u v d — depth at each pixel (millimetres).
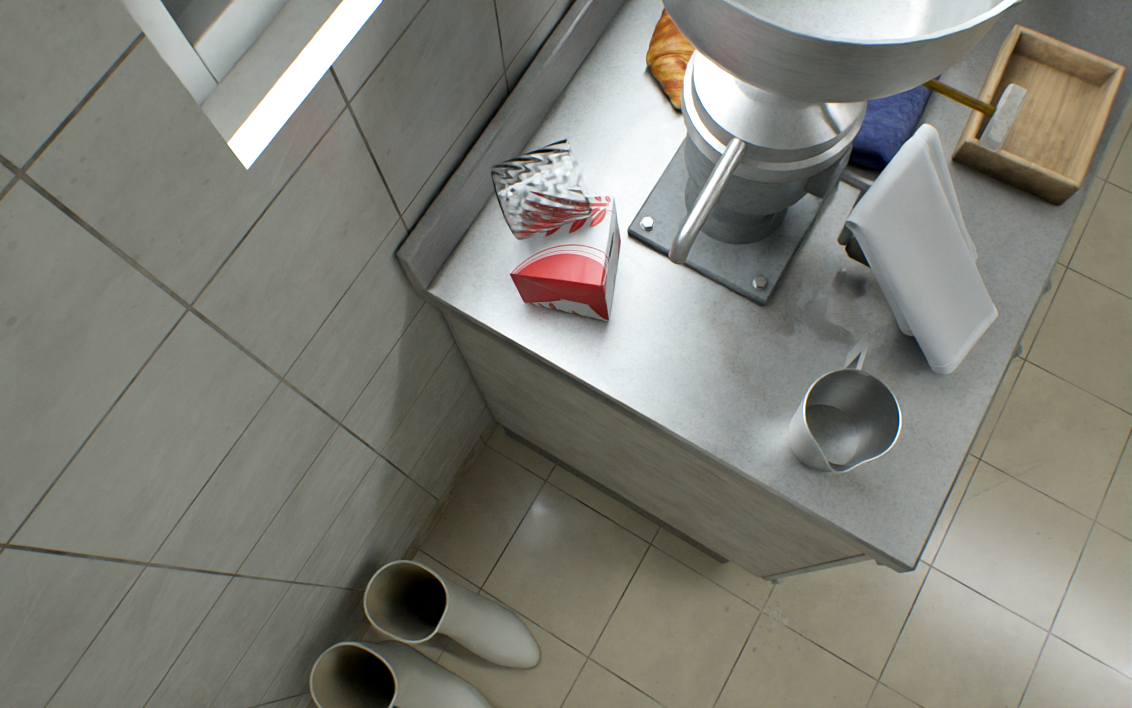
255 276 690
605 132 1039
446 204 912
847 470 799
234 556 933
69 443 586
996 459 1786
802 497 898
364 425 1088
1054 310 1886
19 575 609
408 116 783
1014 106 669
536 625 1696
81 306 531
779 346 950
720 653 1675
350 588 1425
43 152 448
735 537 1379
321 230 746
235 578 966
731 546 1477
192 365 673
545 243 893
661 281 977
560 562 1733
